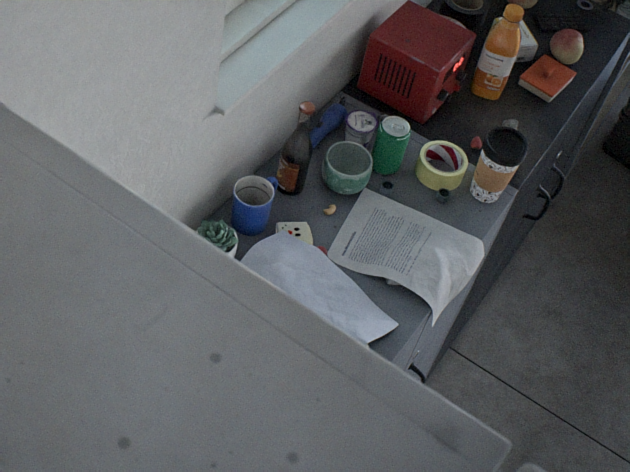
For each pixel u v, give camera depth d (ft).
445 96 6.530
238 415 2.432
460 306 7.295
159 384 2.486
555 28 7.504
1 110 3.162
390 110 6.804
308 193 6.234
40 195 2.916
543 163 6.886
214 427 2.406
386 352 5.422
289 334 2.606
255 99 5.718
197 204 5.830
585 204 10.140
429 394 2.489
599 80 7.370
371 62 6.656
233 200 5.840
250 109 5.735
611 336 8.975
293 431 2.405
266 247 5.738
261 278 2.735
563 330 9.011
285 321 2.635
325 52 6.299
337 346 2.584
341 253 5.902
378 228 6.049
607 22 7.630
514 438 8.212
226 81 5.430
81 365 2.516
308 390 2.488
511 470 8.000
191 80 4.875
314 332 2.613
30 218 2.852
